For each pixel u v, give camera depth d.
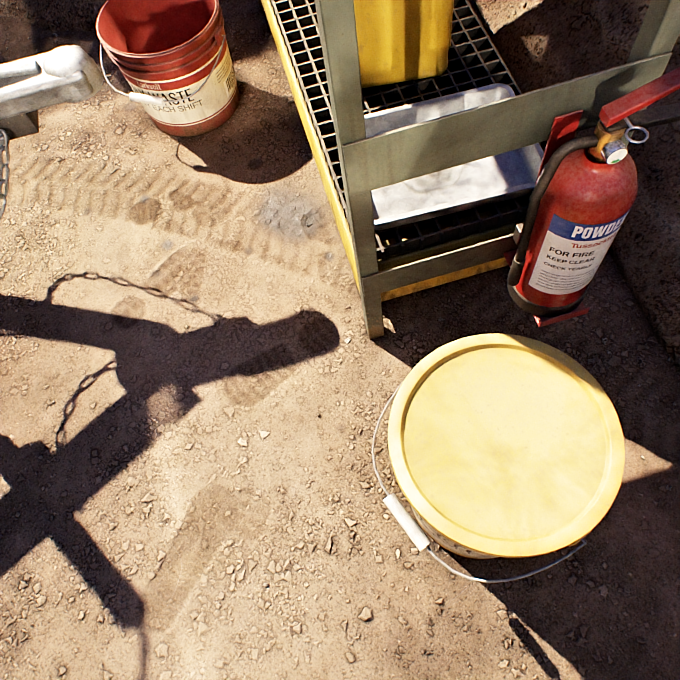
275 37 1.534
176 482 1.201
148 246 1.470
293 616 1.071
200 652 1.062
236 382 1.286
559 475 0.776
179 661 1.059
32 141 1.674
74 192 1.574
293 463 1.194
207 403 1.271
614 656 0.995
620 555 1.060
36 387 1.329
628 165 0.770
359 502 1.147
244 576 1.110
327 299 1.353
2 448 1.273
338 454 1.192
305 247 1.421
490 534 0.753
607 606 1.028
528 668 1.000
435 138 0.785
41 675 1.072
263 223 1.465
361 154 0.774
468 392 0.838
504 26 1.609
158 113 1.550
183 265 1.434
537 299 0.997
